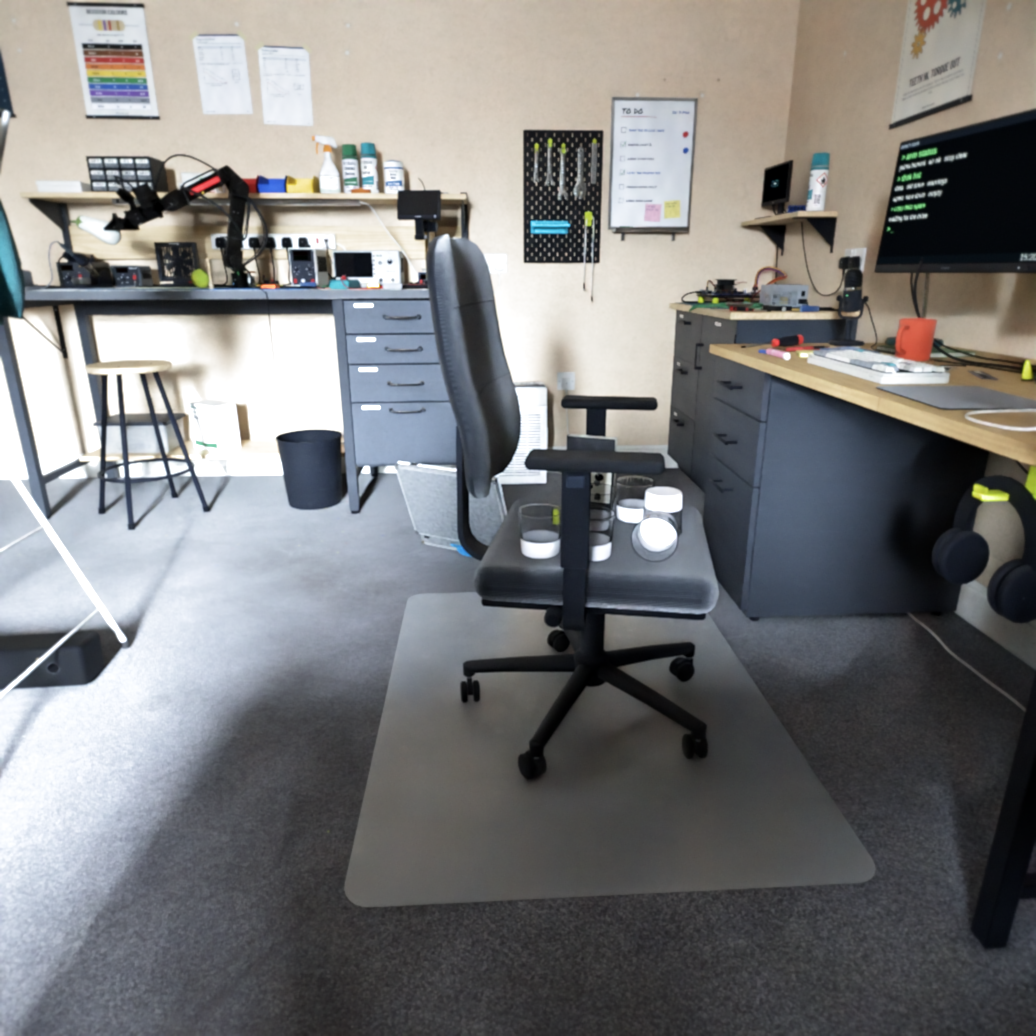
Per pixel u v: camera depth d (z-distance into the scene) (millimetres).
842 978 1046
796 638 2014
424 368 2870
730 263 3474
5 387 3459
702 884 1207
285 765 1500
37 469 2925
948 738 1582
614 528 1572
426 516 2592
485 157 3265
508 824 1338
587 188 3319
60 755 1532
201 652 1946
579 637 1761
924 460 1972
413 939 1108
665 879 1217
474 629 2069
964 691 1759
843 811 1369
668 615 1351
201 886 1205
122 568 2500
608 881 1213
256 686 1786
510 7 3087
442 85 3165
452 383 1287
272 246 3234
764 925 1131
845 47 2767
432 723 1638
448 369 1282
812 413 1911
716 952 1086
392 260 3134
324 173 3027
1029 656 1871
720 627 2078
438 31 3099
